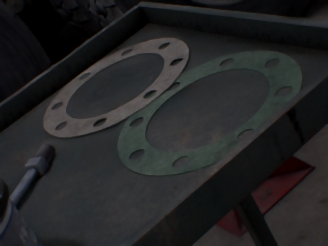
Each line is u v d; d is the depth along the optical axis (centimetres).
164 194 62.7
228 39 83.8
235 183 57.7
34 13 266.1
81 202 68.2
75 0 247.3
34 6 266.1
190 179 62.7
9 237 54.4
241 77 74.3
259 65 74.3
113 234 61.2
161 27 97.5
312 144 197.1
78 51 96.8
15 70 204.5
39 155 77.5
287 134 59.6
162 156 68.0
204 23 88.2
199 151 65.6
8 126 93.7
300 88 66.5
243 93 71.2
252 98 69.5
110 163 72.0
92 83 92.3
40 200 72.4
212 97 73.6
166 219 54.7
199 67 80.7
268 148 58.8
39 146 83.6
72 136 81.0
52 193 72.5
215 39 85.6
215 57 81.3
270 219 178.9
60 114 88.1
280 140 59.3
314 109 60.6
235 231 180.1
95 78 93.2
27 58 205.6
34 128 88.8
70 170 74.8
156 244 54.7
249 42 80.4
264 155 58.7
